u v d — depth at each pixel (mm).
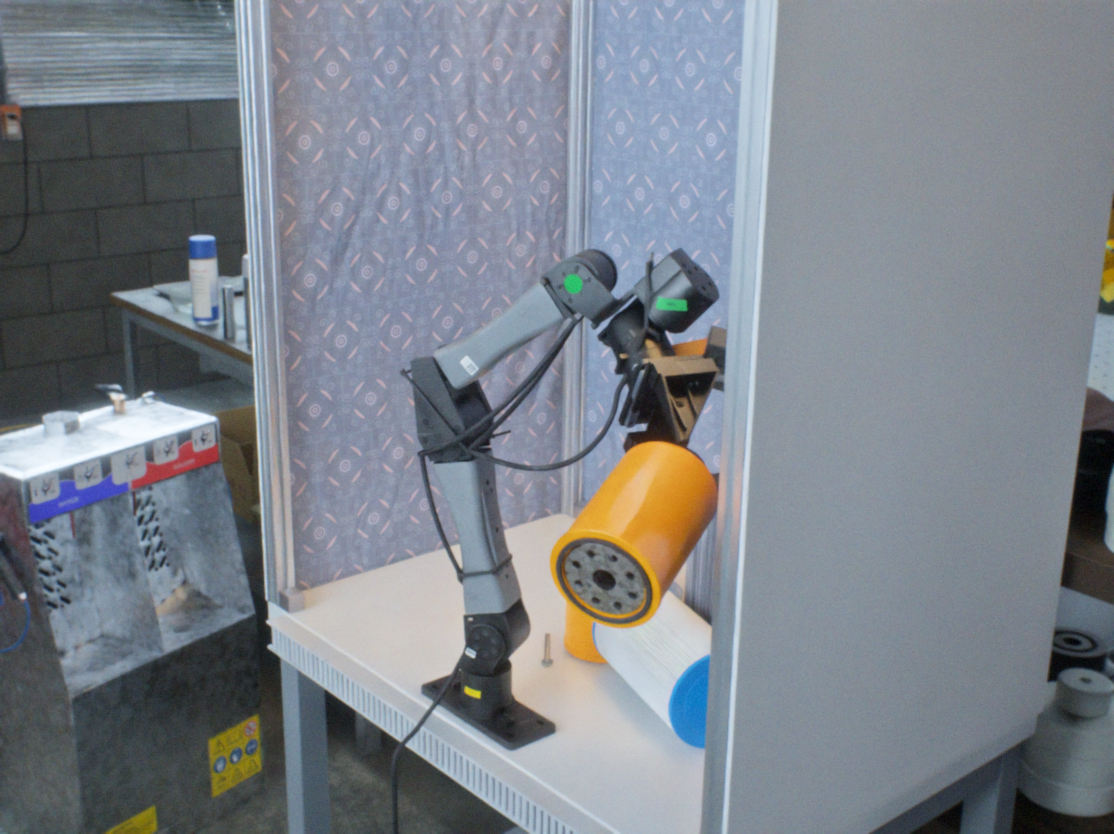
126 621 2766
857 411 1358
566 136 2222
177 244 5760
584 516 1311
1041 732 2024
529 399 2306
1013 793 1820
